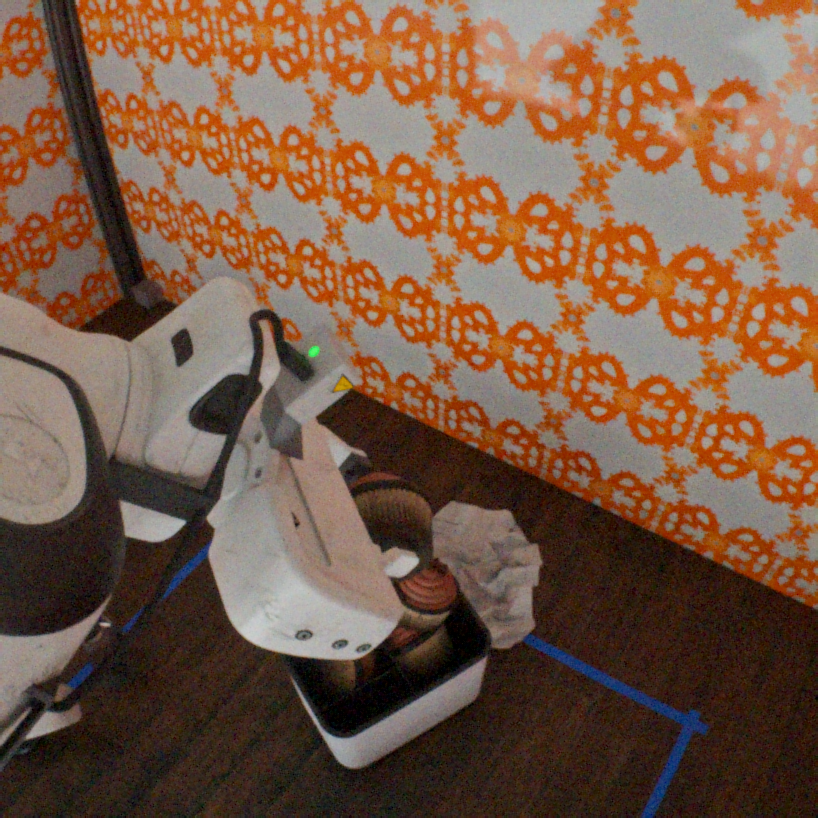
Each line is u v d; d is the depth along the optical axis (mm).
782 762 639
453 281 799
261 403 396
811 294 549
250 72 763
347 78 694
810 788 610
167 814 624
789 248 537
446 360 894
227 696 723
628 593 806
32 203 993
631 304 675
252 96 787
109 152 1038
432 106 660
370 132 726
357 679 610
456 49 602
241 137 845
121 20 822
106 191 1068
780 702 691
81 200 1074
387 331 926
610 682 727
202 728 696
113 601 805
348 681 609
